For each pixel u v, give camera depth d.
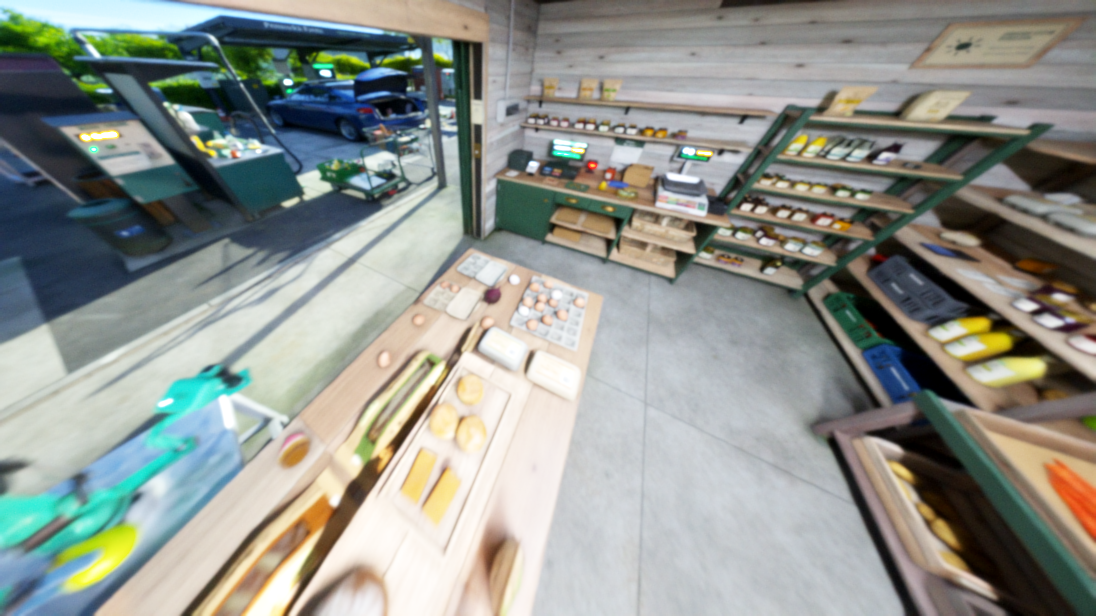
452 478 0.524
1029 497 0.684
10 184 3.610
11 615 0.376
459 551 0.458
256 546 0.503
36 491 1.044
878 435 1.231
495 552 0.546
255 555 0.492
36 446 1.166
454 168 4.335
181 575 0.518
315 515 0.564
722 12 1.508
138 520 0.634
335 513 0.578
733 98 1.694
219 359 1.514
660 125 1.973
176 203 2.410
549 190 2.089
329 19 0.779
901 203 1.474
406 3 0.977
